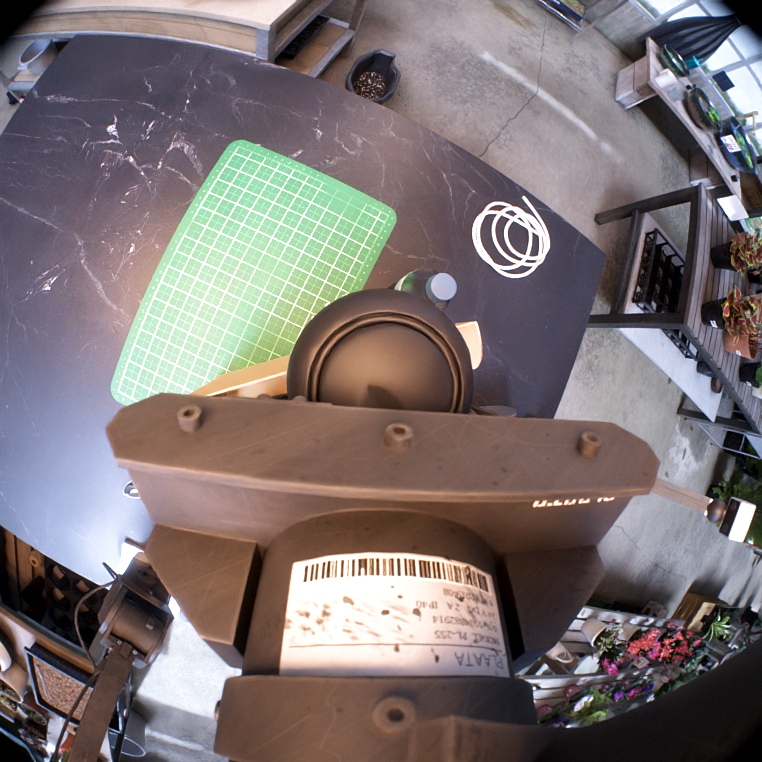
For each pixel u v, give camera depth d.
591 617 1.603
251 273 0.513
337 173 0.525
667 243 1.302
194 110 0.446
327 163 0.519
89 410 0.472
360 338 0.106
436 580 0.060
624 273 1.348
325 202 0.525
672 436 2.008
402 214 0.560
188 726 1.423
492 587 0.067
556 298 0.650
